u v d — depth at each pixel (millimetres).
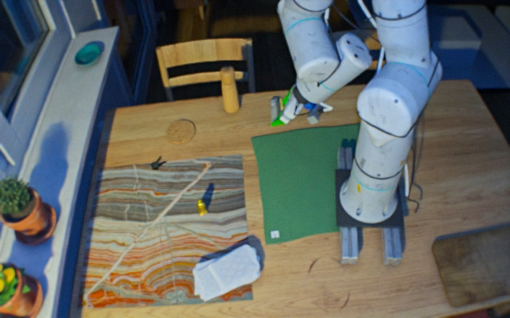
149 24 2768
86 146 1104
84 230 1096
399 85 731
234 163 1231
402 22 698
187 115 1371
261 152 1255
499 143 1246
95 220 1115
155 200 1154
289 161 1230
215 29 3006
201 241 1067
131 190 1179
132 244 1065
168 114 1378
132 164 1244
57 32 1295
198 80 1682
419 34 714
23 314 758
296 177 1191
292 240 1062
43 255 870
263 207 1130
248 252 1004
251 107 1383
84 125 1138
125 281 995
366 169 914
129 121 1366
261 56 2763
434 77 788
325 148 1257
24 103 1059
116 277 1002
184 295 971
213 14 3151
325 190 1159
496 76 2236
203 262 997
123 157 1264
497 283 926
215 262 986
